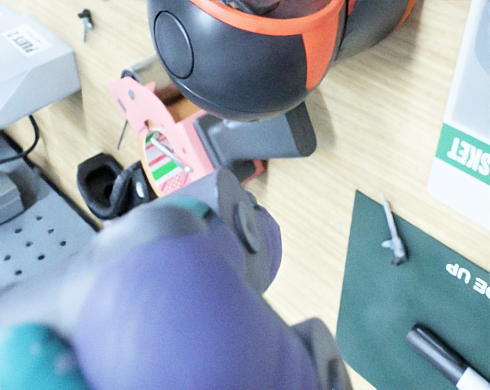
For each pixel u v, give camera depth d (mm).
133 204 612
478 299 367
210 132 444
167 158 542
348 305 479
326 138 411
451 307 388
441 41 308
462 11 291
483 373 393
